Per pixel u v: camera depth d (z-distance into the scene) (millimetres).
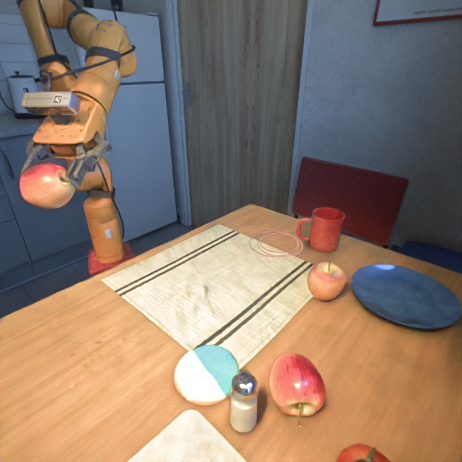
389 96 1247
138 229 2307
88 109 537
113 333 556
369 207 1201
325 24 1313
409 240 1392
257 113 1769
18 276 1867
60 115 511
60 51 1783
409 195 1327
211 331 558
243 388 368
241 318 587
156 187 2306
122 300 634
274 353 516
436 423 413
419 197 1303
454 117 1132
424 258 1223
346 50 1294
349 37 1270
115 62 605
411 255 1254
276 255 782
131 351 520
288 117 1646
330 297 607
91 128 525
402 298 629
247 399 369
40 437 399
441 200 1253
